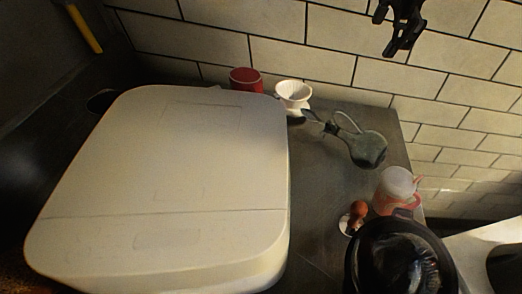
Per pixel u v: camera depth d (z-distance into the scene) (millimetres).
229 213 284
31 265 218
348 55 698
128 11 582
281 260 332
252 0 578
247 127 370
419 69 746
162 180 288
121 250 239
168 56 672
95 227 245
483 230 837
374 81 769
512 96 848
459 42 688
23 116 411
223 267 260
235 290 336
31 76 430
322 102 779
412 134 967
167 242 252
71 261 226
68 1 456
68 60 492
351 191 592
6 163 389
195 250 254
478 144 1042
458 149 1056
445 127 950
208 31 625
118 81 600
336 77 750
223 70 710
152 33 621
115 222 252
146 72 684
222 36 637
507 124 955
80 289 247
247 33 637
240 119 377
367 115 790
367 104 838
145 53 662
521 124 959
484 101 859
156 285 260
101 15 559
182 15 596
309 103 761
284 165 347
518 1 615
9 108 402
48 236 233
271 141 366
